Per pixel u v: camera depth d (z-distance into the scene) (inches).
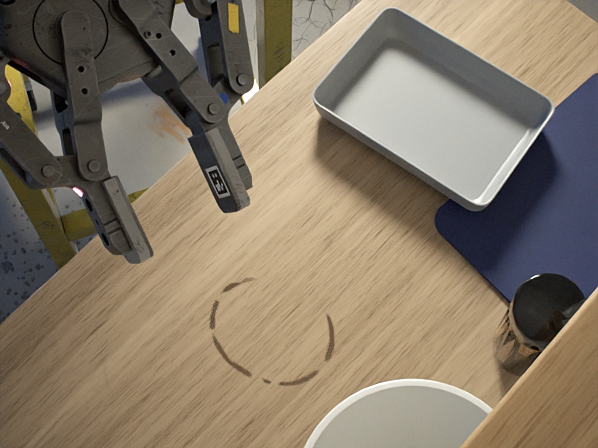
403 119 31.68
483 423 12.24
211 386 28.31
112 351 28.64
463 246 30.09
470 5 33.85
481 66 31.85
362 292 29.57
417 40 32.78
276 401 28.19
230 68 16.61
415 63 32.58
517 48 33.19
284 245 30.11
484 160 31.10
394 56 32.69
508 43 33.26
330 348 28.82
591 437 12.17
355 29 33.31
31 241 63.78
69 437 27.60
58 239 55.36
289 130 31.69
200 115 16.38
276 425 27.91
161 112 67.82
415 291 29.62
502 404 12.33
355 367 28.65
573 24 33.67
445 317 29.32
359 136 30.82
